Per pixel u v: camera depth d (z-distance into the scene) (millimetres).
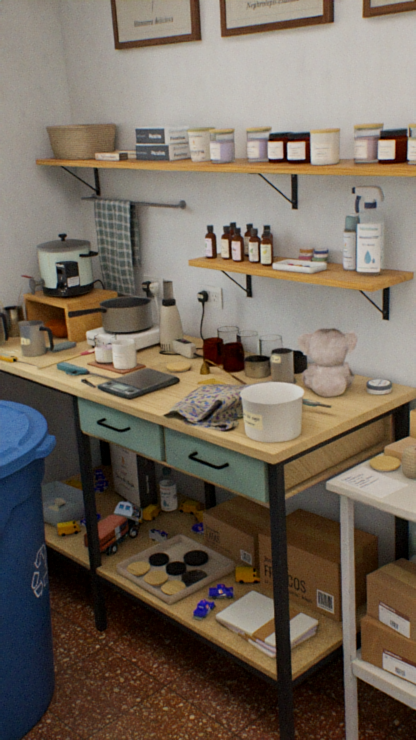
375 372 2624
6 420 2584
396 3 2266
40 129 3336
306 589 2639
